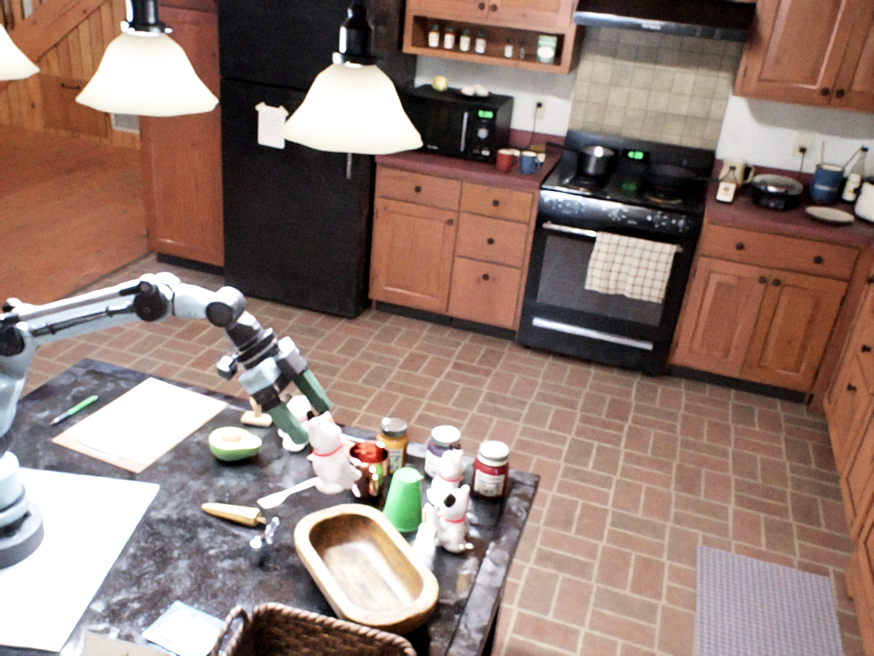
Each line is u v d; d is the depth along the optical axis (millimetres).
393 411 3815
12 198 5923
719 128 4281
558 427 3811
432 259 4425
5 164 6605
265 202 4434
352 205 4276
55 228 5484
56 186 6240
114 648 1228
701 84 4224
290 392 3889
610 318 4202
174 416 1933
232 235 4587
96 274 4891
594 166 4266
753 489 3504
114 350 4105
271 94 4170
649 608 2830
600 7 3843
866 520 2925
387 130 1228
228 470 1775
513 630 2689
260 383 1209
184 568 1506
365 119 1215
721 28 3688
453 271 4435
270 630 1300
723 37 3700
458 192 4224
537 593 2848
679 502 3378
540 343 4387
